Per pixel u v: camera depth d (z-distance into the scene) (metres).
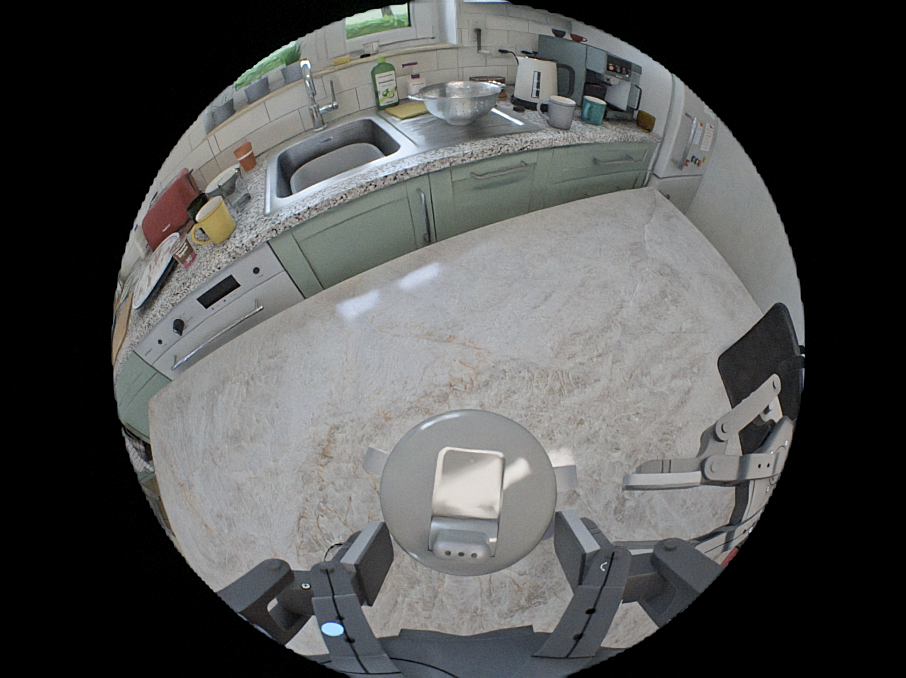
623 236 0.715
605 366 0.548
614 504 0.429
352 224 0.670
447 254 0.686
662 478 0.101
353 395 0.539
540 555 0.400
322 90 0.690
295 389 0.546
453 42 0.713
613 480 0.449
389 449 0.493
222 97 0.451
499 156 0.680
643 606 0.051
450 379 0.548
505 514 0.101
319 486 0.461
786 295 0.794
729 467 0.085
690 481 0.093
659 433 0.479
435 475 0.108
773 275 0.878
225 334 0.693
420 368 0.560
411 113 0.759
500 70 0.883
